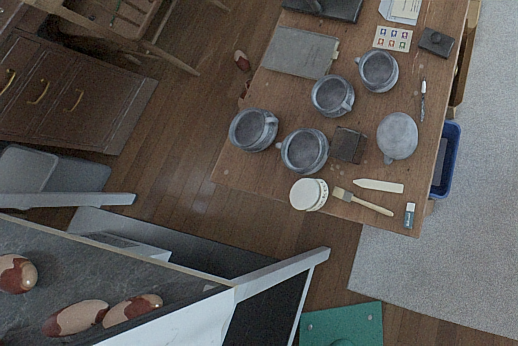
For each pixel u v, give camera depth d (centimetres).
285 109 107.8
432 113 106.6
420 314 153.5
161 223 169.0
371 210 96.7
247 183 99.9
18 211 172.2
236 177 100.6
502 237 163.6
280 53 111.8
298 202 89.4
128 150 182.3
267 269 112.2
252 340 132.1
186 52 202.7
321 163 96.9
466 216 167.2
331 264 161.2
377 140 96.6
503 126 183.0
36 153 153.4
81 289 89.9
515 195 170.3
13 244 94.1
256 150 98.3
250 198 172.5
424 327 151.7
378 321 151.7
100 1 163.9
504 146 179.1
